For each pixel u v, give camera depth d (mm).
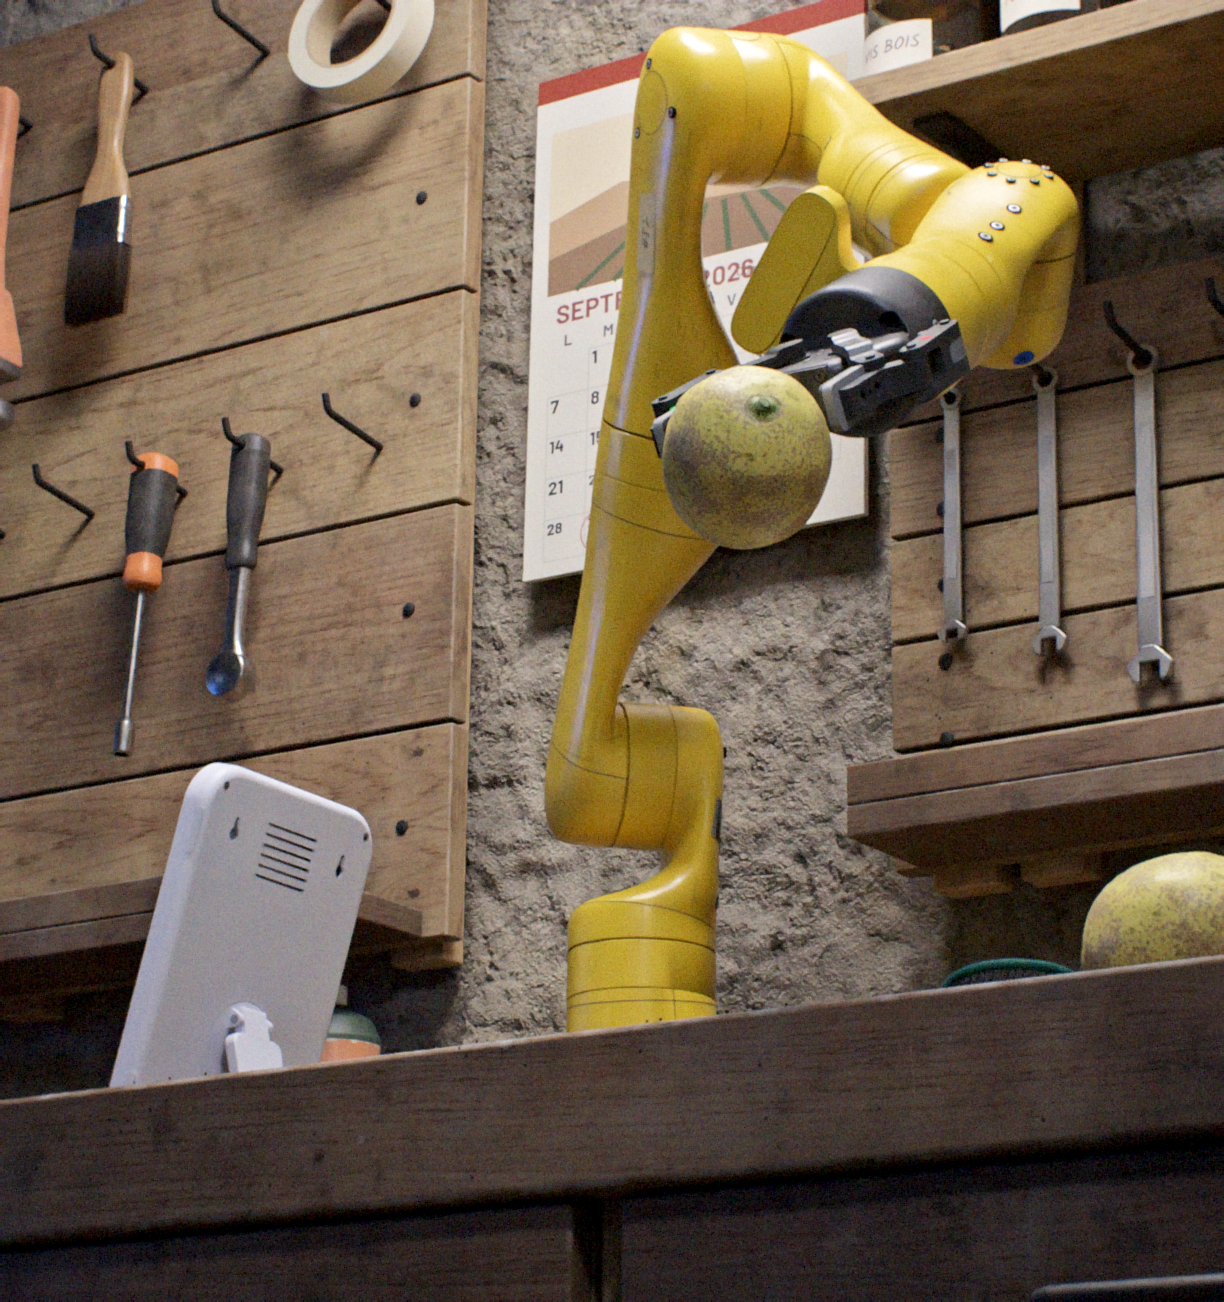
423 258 2580
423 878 2435
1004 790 2095
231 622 2528
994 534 2251
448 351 2544
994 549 2248
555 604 2504
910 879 2289
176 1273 1697
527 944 2437
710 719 2258
